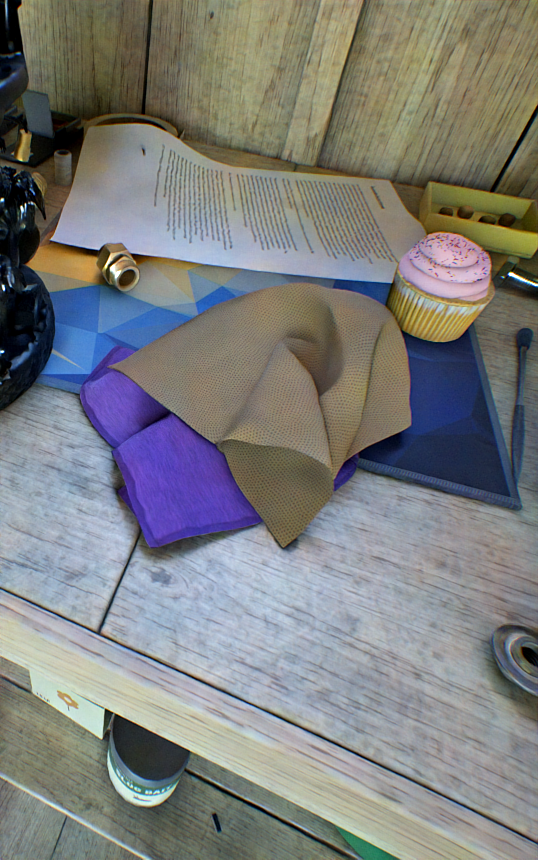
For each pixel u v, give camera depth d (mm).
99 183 520
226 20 571
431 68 530
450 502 286
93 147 533
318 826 759
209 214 492
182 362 322
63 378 334
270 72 584
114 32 620
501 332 389
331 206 513
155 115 658
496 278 426
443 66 526
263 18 558
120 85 653
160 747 700
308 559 260
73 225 462
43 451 299
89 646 229
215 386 307
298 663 227
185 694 218
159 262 428
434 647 234
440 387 342
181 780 789
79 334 363
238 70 594
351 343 289
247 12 560
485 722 215
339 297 311
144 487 270
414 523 276
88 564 254
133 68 636
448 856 201
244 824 757
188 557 259
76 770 792
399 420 302
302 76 535
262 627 237
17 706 847
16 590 245
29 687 867
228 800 775
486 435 315
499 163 555
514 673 218
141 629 234
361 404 283
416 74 537
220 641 232
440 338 369
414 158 580
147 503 268
